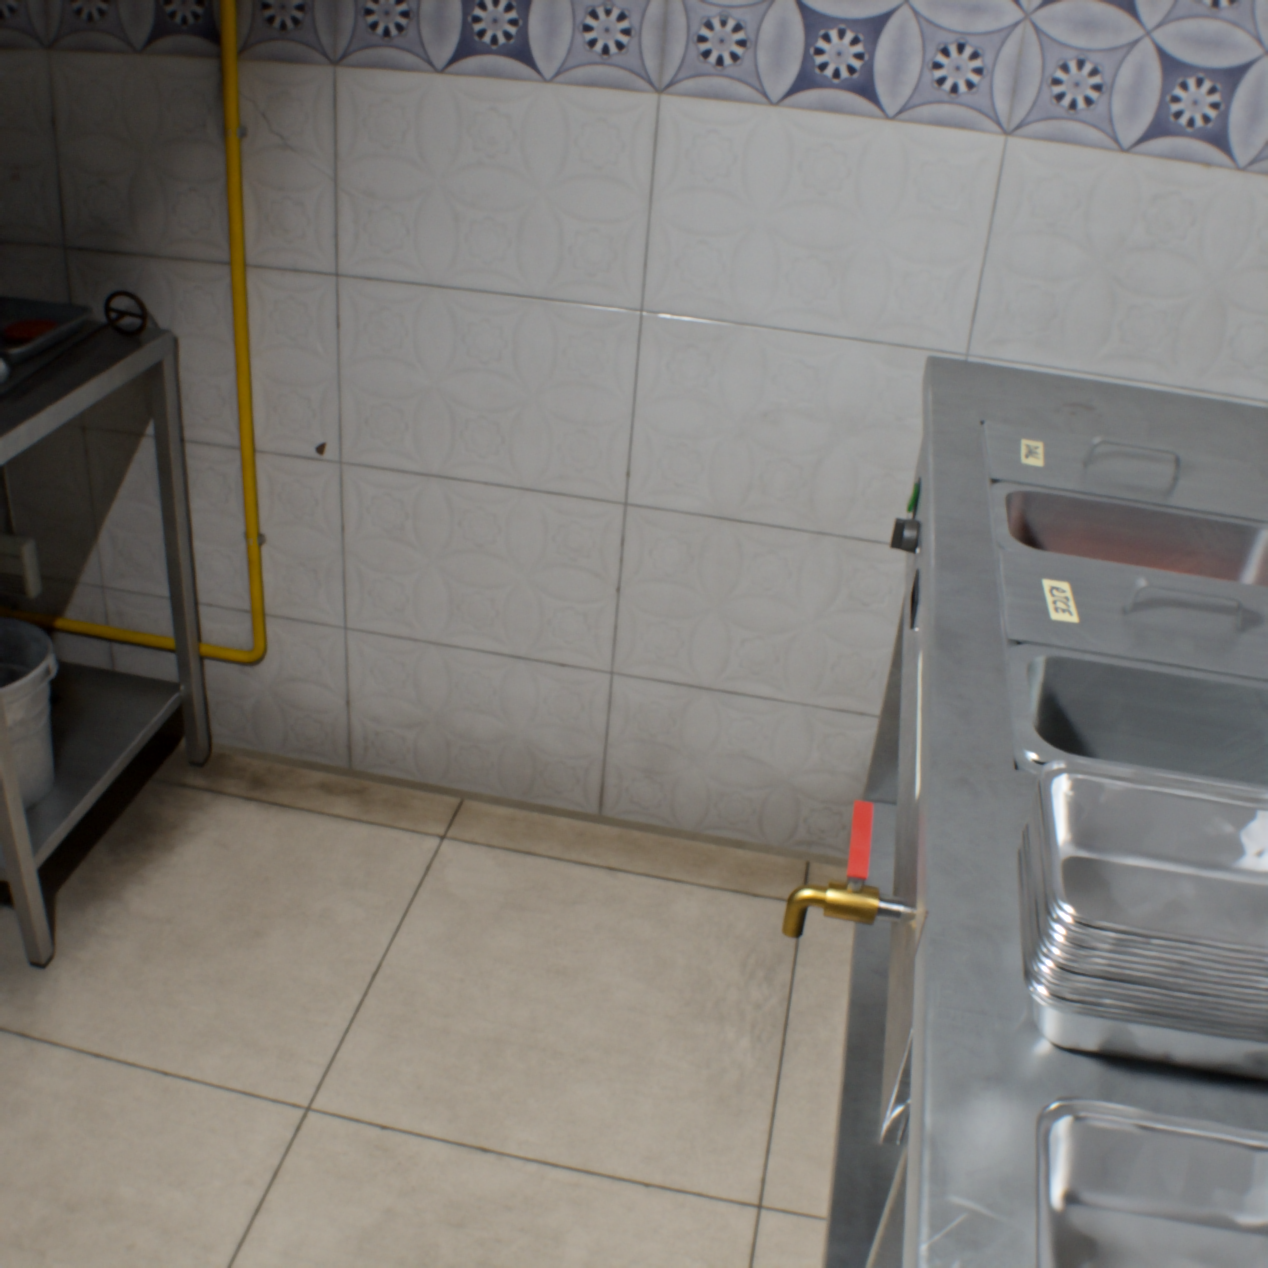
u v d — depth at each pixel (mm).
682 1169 1705
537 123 1787
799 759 2187
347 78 1807
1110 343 1769
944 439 1537
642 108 1750
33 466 2221
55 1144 1656
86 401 1798
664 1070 1850
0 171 1975
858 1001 1756
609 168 1797
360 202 1890
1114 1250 618
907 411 1874
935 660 1101
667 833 2304
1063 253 1726
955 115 1673
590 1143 1733
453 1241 1588
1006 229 1728
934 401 1647
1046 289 1754
